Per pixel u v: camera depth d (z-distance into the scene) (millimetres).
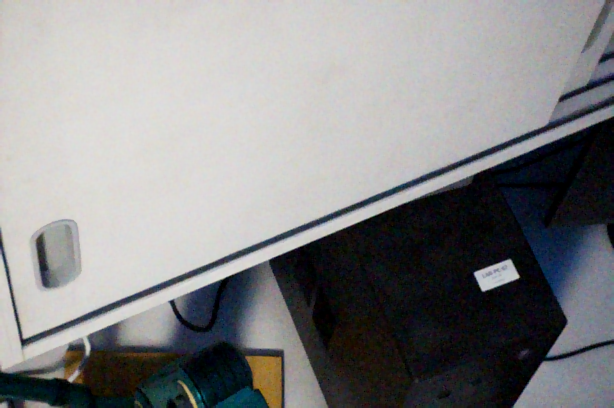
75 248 915
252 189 973
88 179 848
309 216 1062
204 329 1636
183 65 791
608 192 1630
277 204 1015
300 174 991
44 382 1435
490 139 1109
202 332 1639
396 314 1323
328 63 872
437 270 1351
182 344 1682
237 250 1050
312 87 889
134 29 736
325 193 1040
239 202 980
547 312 1342
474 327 1325
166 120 834
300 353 1693
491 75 1007
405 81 947
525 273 1361
